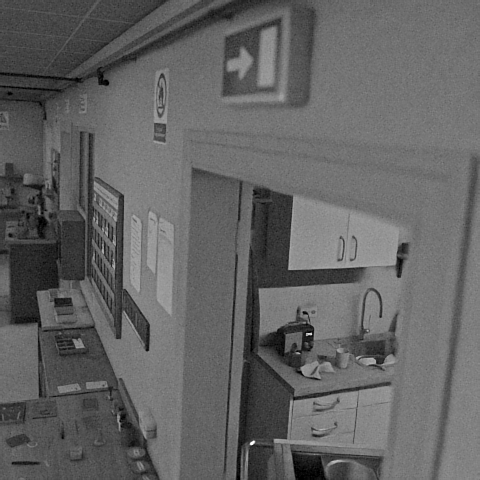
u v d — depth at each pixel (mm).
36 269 6173
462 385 684
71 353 3176
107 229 2973
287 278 3518
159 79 2041
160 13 1882
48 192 6676
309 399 3047
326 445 2283
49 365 3014
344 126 926
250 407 3493
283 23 1007
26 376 4946
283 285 3514
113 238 2801
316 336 3685
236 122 1363
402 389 775
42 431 2363
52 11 2114
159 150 2055
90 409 2573
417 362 746
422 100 748
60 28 2506
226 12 1418
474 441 665
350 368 3260
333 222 3225
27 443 2261
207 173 1686
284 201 3185
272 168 1155
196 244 1711
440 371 705
